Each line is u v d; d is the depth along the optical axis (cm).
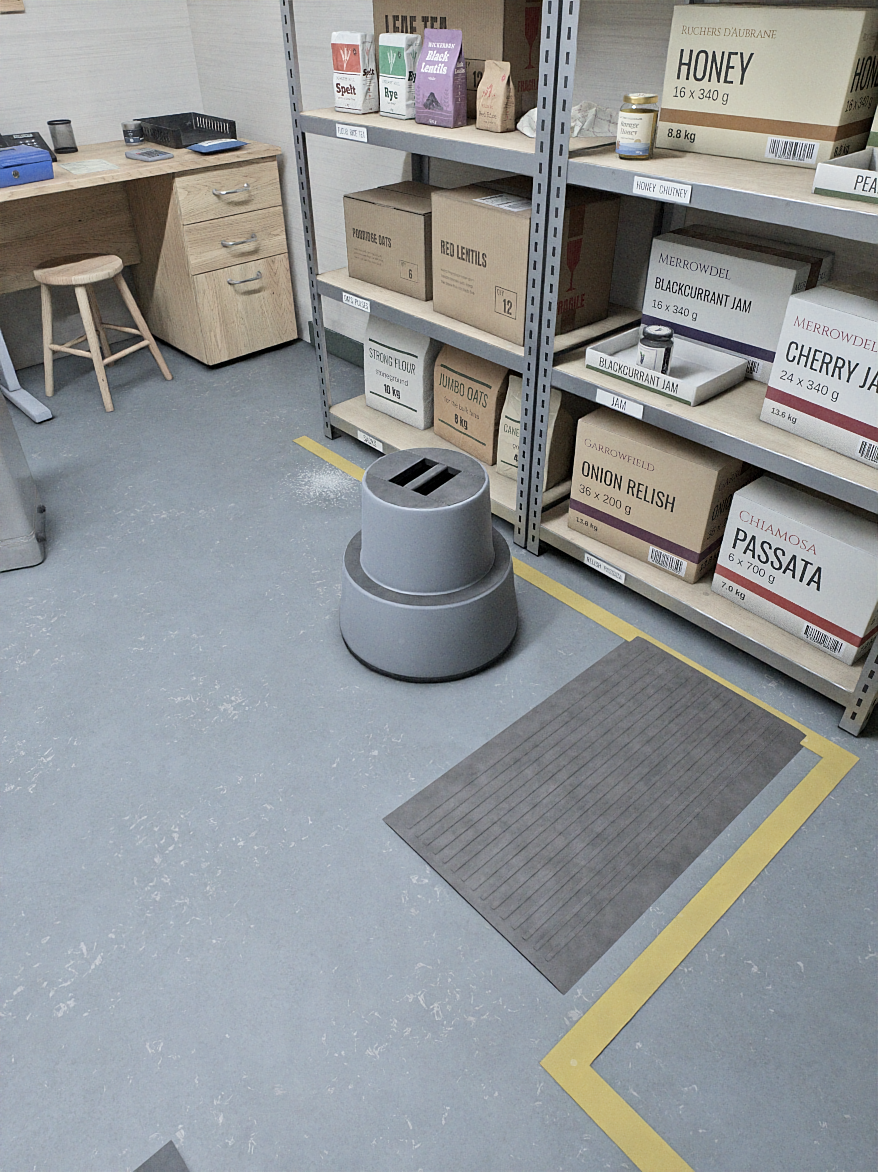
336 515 232.6
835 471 144.5
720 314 175.1
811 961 127.4
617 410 174.4
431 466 183.5
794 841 144.8
